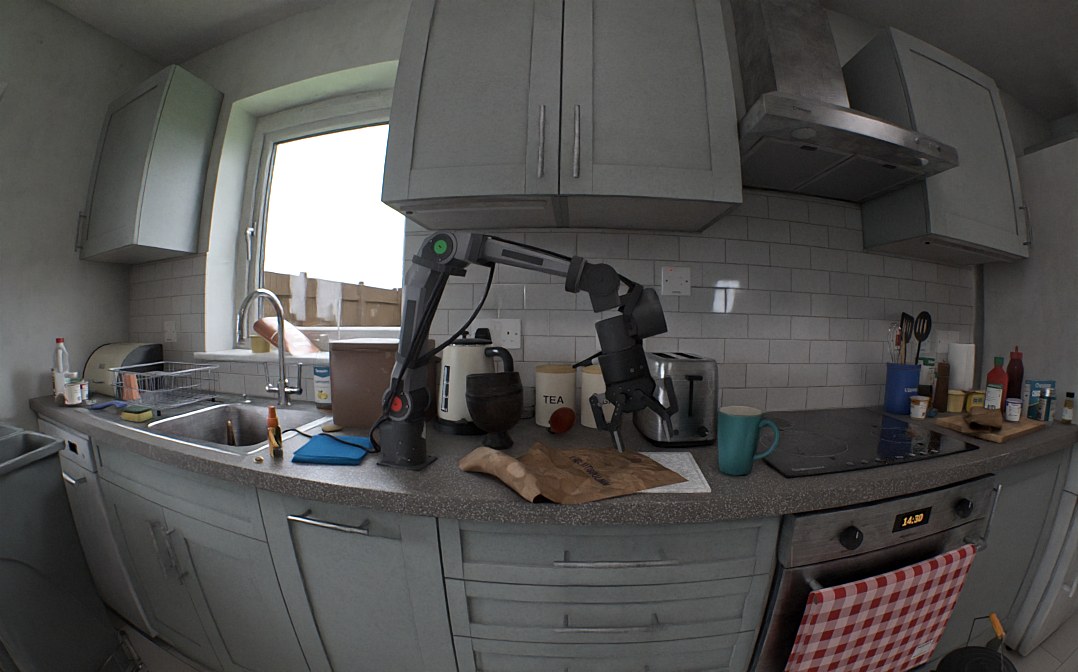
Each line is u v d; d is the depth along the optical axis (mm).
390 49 1158
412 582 656
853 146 765
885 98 933
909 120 851
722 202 860
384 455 730
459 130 855
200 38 1041
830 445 813
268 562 660
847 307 1190
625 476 683
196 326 1213
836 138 746
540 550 657
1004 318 1029
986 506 600
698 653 670
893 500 602
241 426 1072
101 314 1044
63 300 817
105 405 739
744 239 1182
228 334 1351
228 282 1336
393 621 671
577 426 1065
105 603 755
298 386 1111
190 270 1200
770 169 985
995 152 832
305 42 1152
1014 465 637
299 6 1102
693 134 852
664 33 835
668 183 852
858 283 1185
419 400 729
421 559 653
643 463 766
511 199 892
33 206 579
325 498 607
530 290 1197
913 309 1188
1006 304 1016
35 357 668
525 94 849
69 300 851
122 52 795
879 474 628
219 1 881
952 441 728
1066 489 649
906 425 914
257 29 1144
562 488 624
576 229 1185
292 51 1155
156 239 974
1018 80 972
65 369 742
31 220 583
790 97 756
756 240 1182
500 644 663
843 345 1198
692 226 1113
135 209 859
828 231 1177
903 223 962
